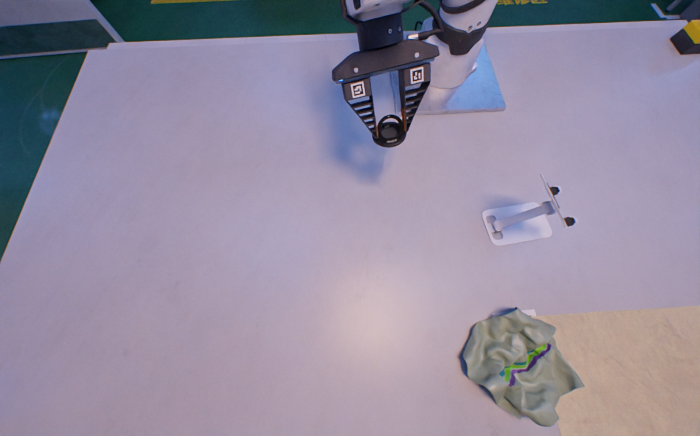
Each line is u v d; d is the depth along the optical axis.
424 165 0.604
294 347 0.470
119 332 0.478
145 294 0.502
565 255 0.530
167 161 0.607
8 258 0.526
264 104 0.668
